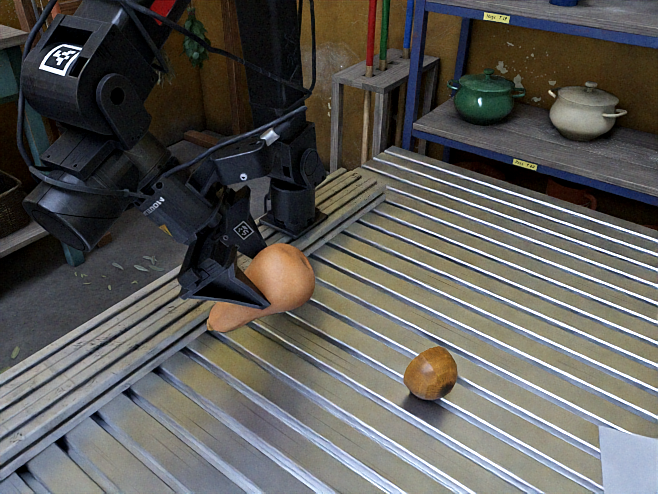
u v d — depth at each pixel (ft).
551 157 5.154
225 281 1.658
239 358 2.011
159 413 1.832
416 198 2.969
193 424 1.778
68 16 1.352
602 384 1.932
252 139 1.558
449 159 7.057
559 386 1.923
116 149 1.463
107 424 1.821
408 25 6.263
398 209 2.861
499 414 1.824
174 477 1.632
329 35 7.348
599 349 2.069
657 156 5.195
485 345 2.079
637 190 4.781
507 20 4.749
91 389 1.763
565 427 1.786
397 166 3.263
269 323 2.161
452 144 5.622
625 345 2.087
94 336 1.954
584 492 1.604
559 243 2.629
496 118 5.585
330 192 2.797
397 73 6.026
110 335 1.959
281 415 1.841
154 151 1.536
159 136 8.922
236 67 7.947
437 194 3.025
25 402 1.718
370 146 7.812
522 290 2.370
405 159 3.357
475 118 5.612
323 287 2.343
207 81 9.149
